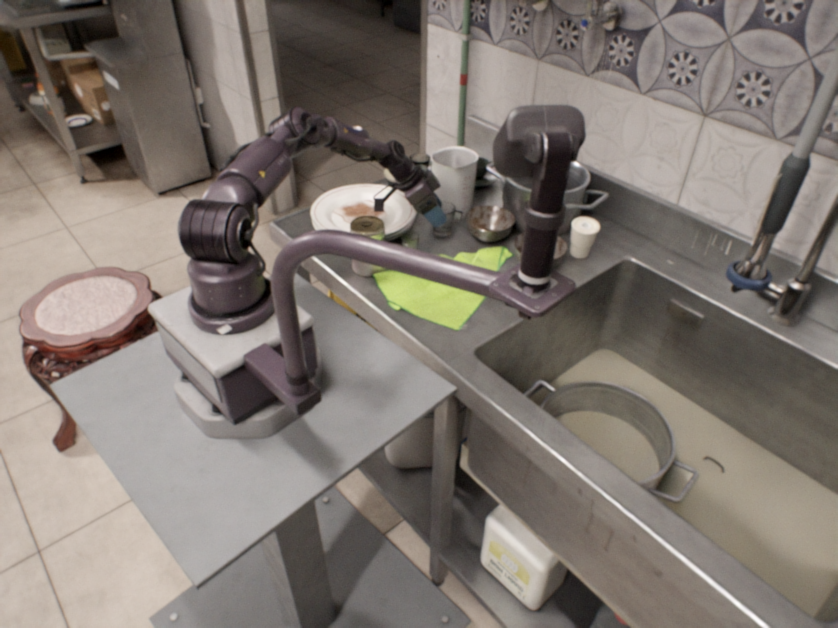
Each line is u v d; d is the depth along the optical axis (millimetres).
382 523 1873
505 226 1462
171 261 2924
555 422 1021
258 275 894
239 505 884
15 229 3132
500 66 1622
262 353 875
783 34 1087
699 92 1244
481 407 1075
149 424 997
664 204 1379
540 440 985
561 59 1466
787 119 1138
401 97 4551
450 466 1377
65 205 3319
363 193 1544
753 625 778
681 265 1369
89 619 1649
